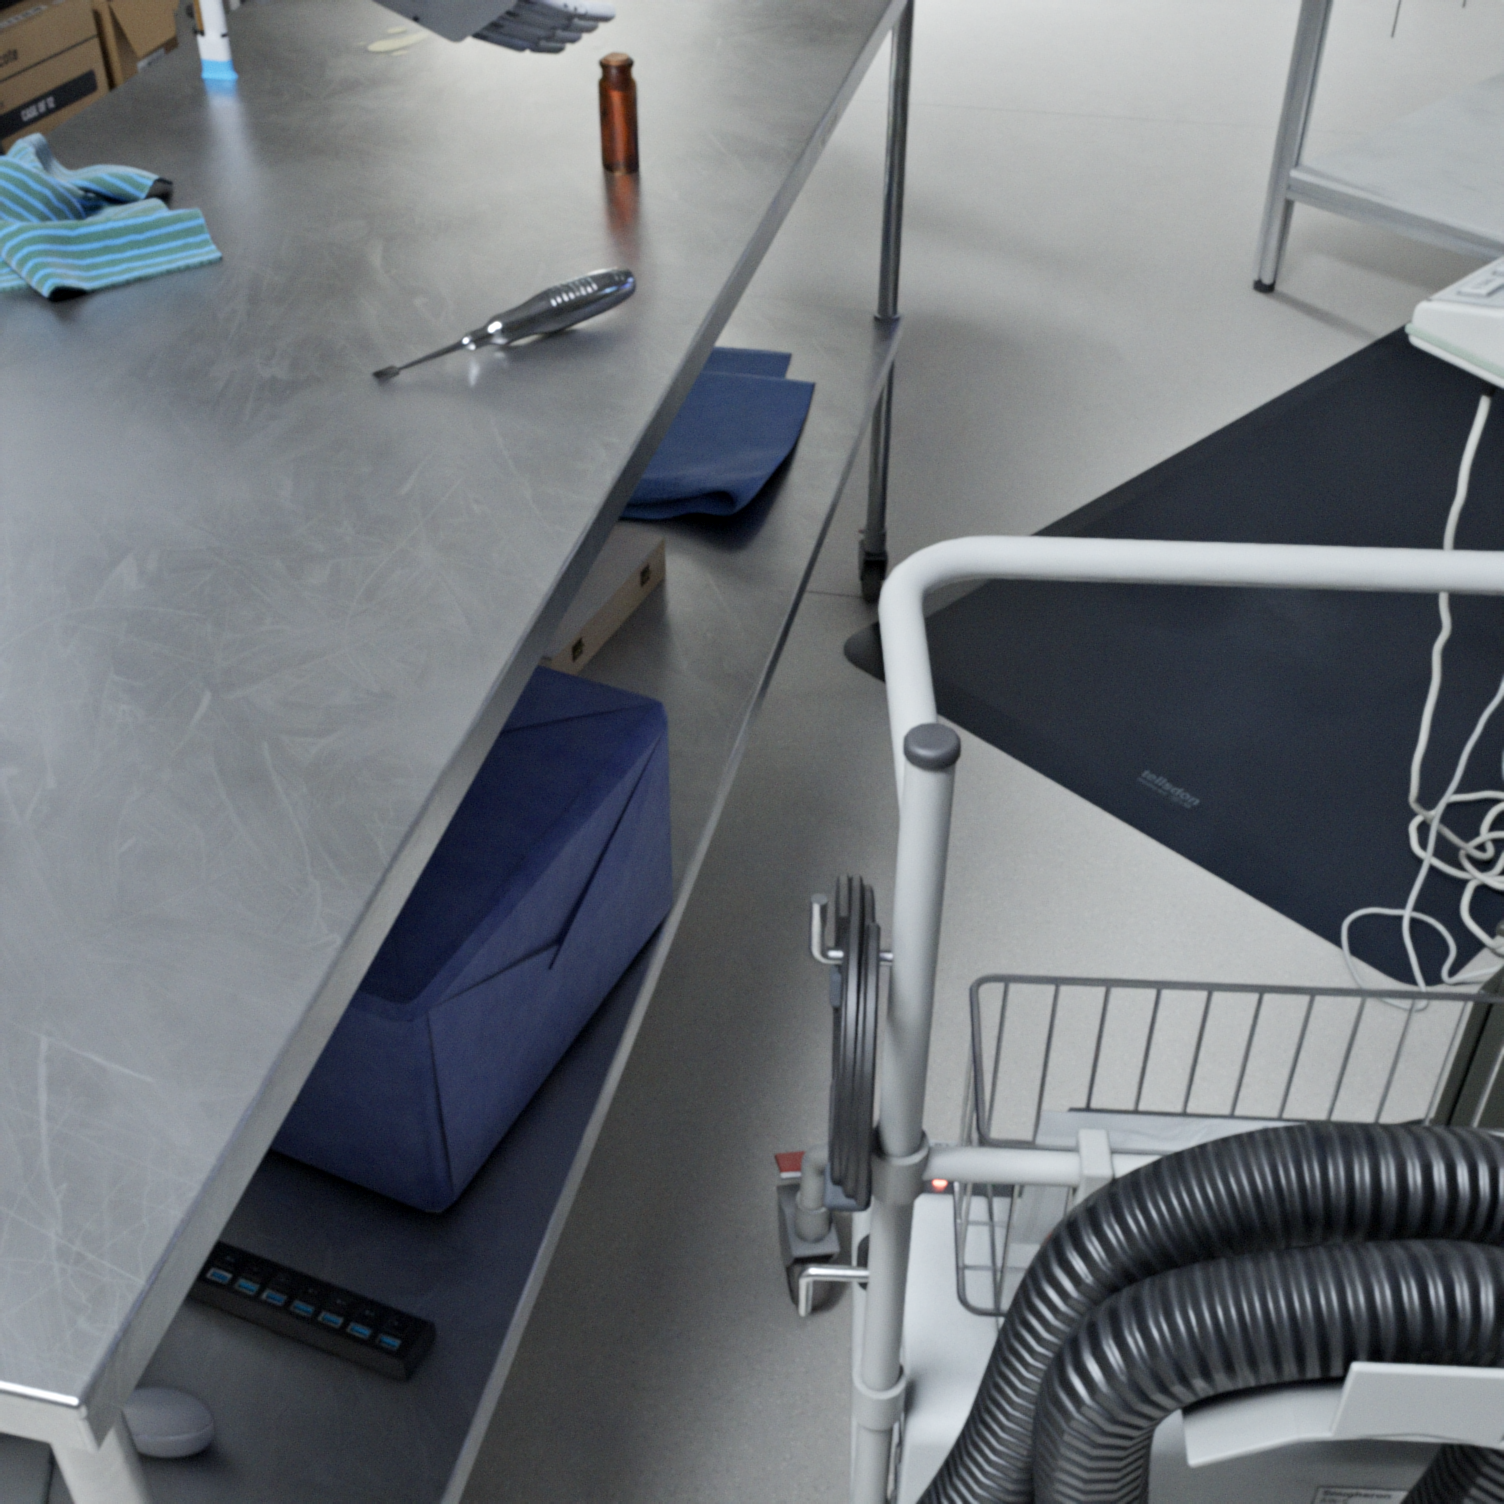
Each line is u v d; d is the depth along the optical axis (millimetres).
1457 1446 943
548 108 1559
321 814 831
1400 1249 770
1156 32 4528
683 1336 1615
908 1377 1106
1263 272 3323
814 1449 1531
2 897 786
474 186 1420
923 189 3713
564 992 1267
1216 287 3353
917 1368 1110
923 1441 1083
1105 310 3272
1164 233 3546
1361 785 2206
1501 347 1456
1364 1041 1897
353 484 1062
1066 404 2991
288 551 1005
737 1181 1749
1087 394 3019
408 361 1185
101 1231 651
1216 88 4207
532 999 1212
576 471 1076
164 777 850
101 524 1025
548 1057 1272
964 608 2499
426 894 1144
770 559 1823
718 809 1546
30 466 1075
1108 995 1059
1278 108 4105
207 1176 670
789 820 2166
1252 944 2008
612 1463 1520
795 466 1969
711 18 1758
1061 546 958
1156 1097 1835
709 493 1901
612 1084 1304
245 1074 709
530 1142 1244
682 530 1865
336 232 1348
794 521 1880
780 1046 1885
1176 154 3877
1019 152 3879
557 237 1344
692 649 1700
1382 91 4200
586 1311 1635
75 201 1320
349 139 1498
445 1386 1098
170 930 771
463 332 1219
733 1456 1526
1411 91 4201
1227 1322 762
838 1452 1529
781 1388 1576
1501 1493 925
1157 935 2018
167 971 752
